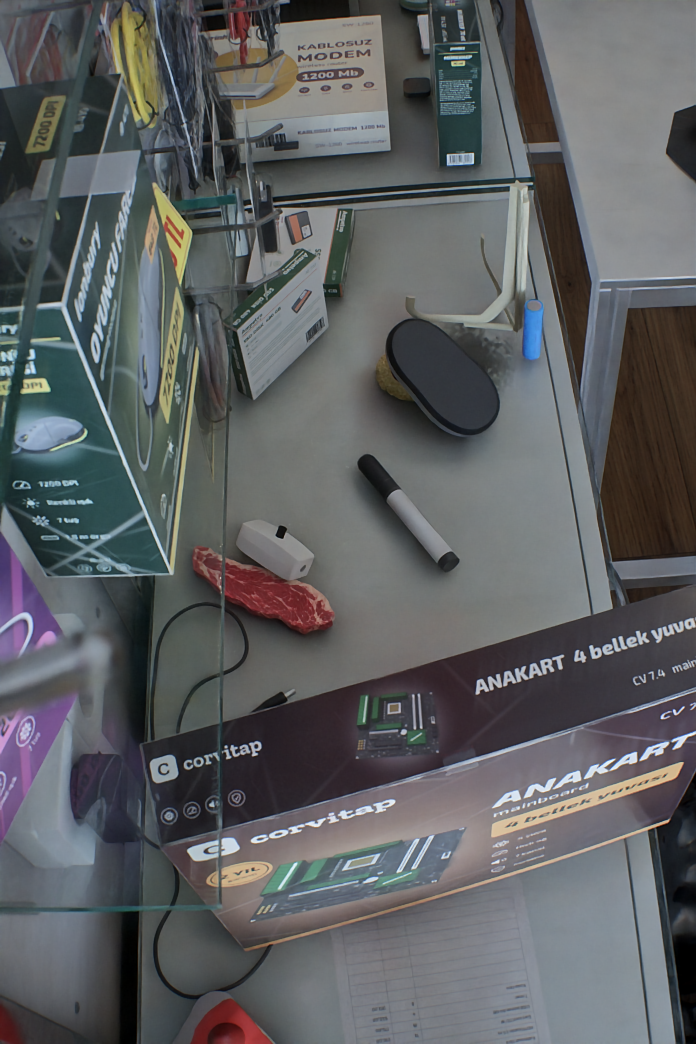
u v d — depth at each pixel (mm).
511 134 1319
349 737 622
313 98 1263
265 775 614
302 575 981
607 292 1353
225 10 986
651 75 1558
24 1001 672
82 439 411
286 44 1331
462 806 668
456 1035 783
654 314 2439
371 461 1032
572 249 2563
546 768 654
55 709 445
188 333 535
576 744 635
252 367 1070
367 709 631
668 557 2109
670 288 1351
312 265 1065
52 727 446
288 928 793
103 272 396
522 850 787
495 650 645
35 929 713
